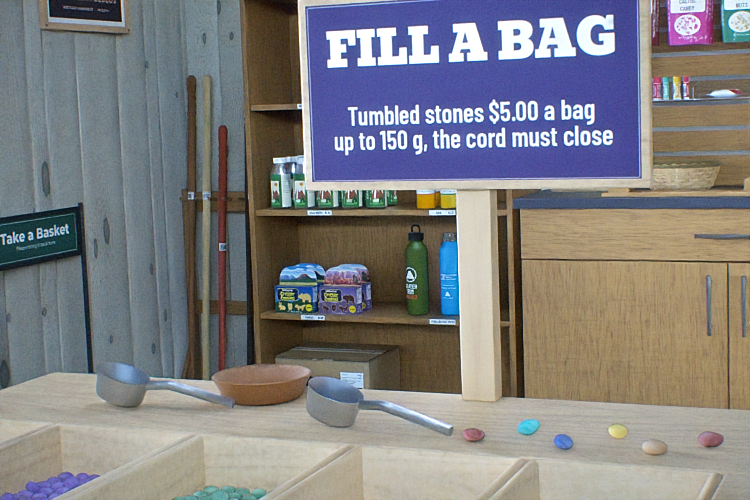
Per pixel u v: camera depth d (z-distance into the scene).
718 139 4.050
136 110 4.456
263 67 4.400
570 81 1.397
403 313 4.286
